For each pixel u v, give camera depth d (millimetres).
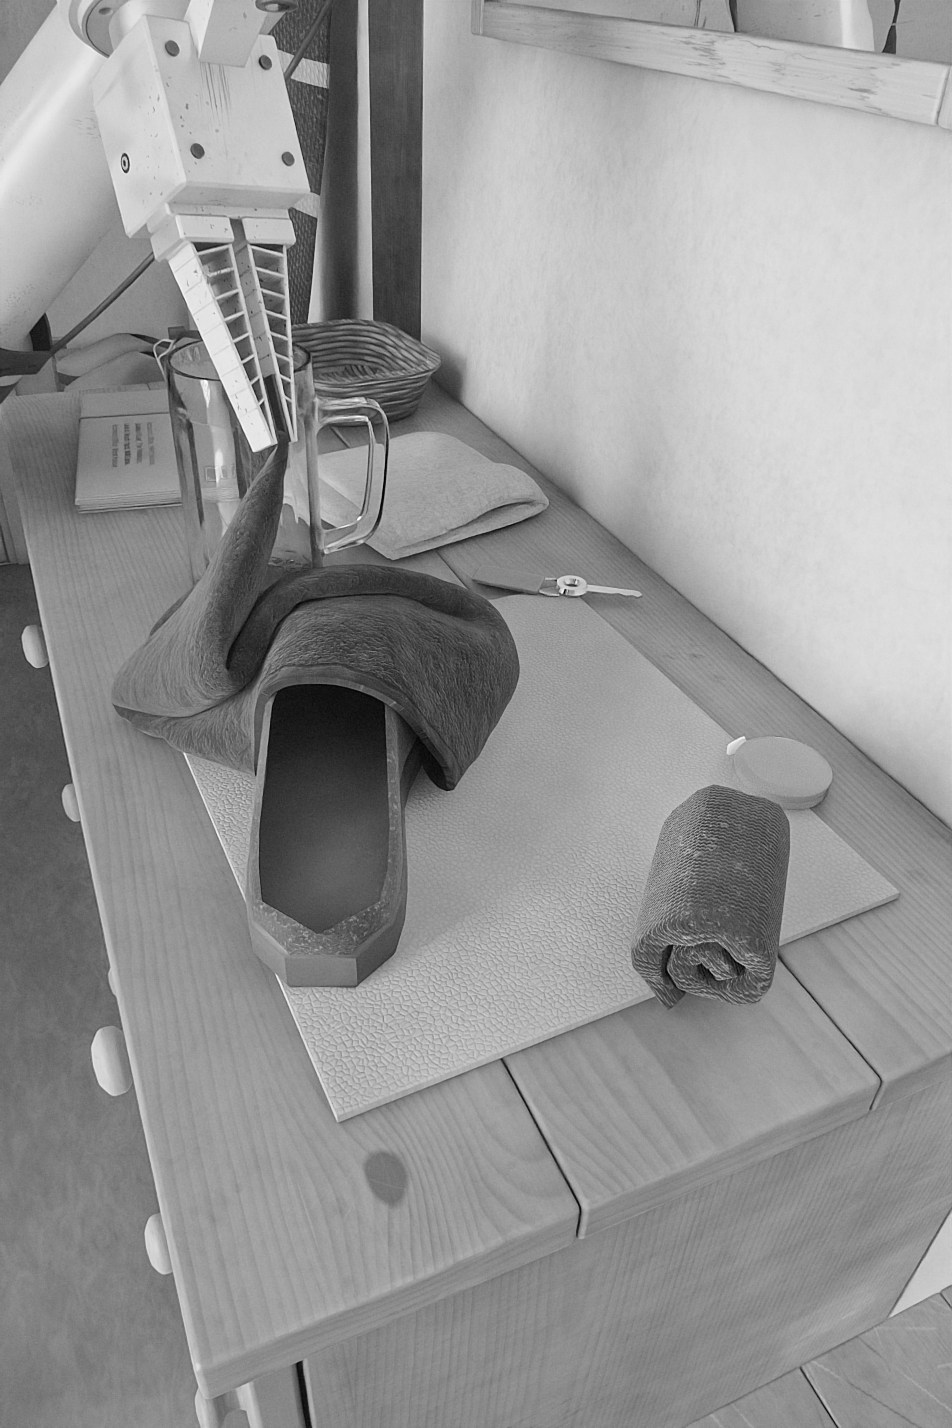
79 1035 1400
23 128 631
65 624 649
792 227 545
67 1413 1039
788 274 555
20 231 665
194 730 525
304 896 434
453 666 519
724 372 623
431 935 451
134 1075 396
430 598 549
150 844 496
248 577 486
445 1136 380
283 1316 327
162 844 496
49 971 1484
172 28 439
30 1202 1212
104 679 603
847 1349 326
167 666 506
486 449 901
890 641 543
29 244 673
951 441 481
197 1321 325
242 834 497
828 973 449
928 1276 621
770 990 440
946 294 466
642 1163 374
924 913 479
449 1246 348
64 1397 1050
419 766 533
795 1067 410
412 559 735
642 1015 427
